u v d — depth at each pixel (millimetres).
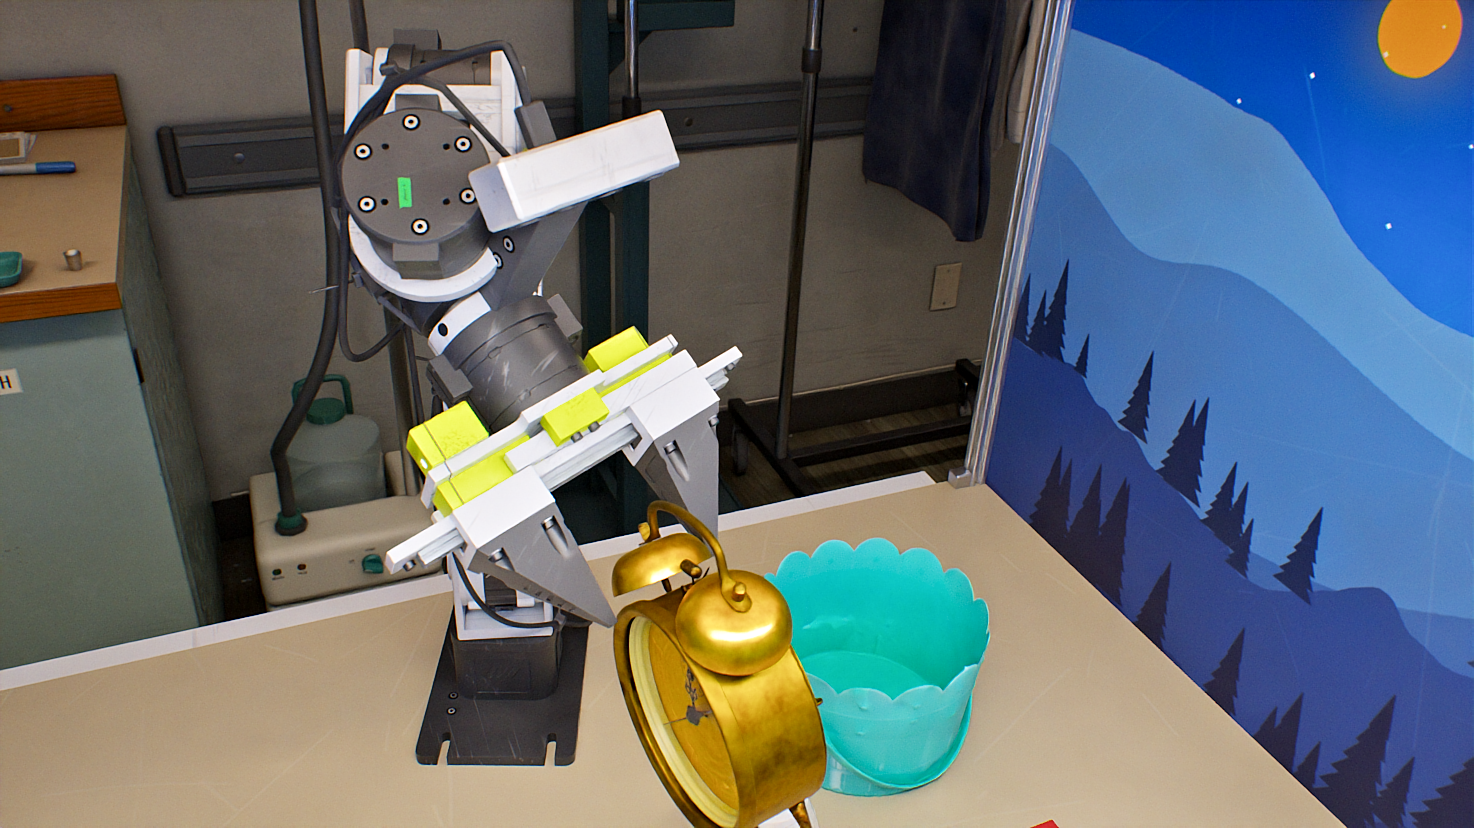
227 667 1025
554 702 991
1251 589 977
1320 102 837
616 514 2468
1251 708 1000
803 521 1247
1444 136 756
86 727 959
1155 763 975
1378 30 786
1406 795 868
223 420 2229
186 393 2147
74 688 995
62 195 1627
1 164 1678
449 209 480
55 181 1672
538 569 529
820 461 2463
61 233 1515
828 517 1255
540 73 2139
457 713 976
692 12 2028
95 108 1868
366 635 1067
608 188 479
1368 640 876
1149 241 1019
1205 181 949
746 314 2579
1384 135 795
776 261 2541
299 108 2007
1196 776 964
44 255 1455
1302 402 896
